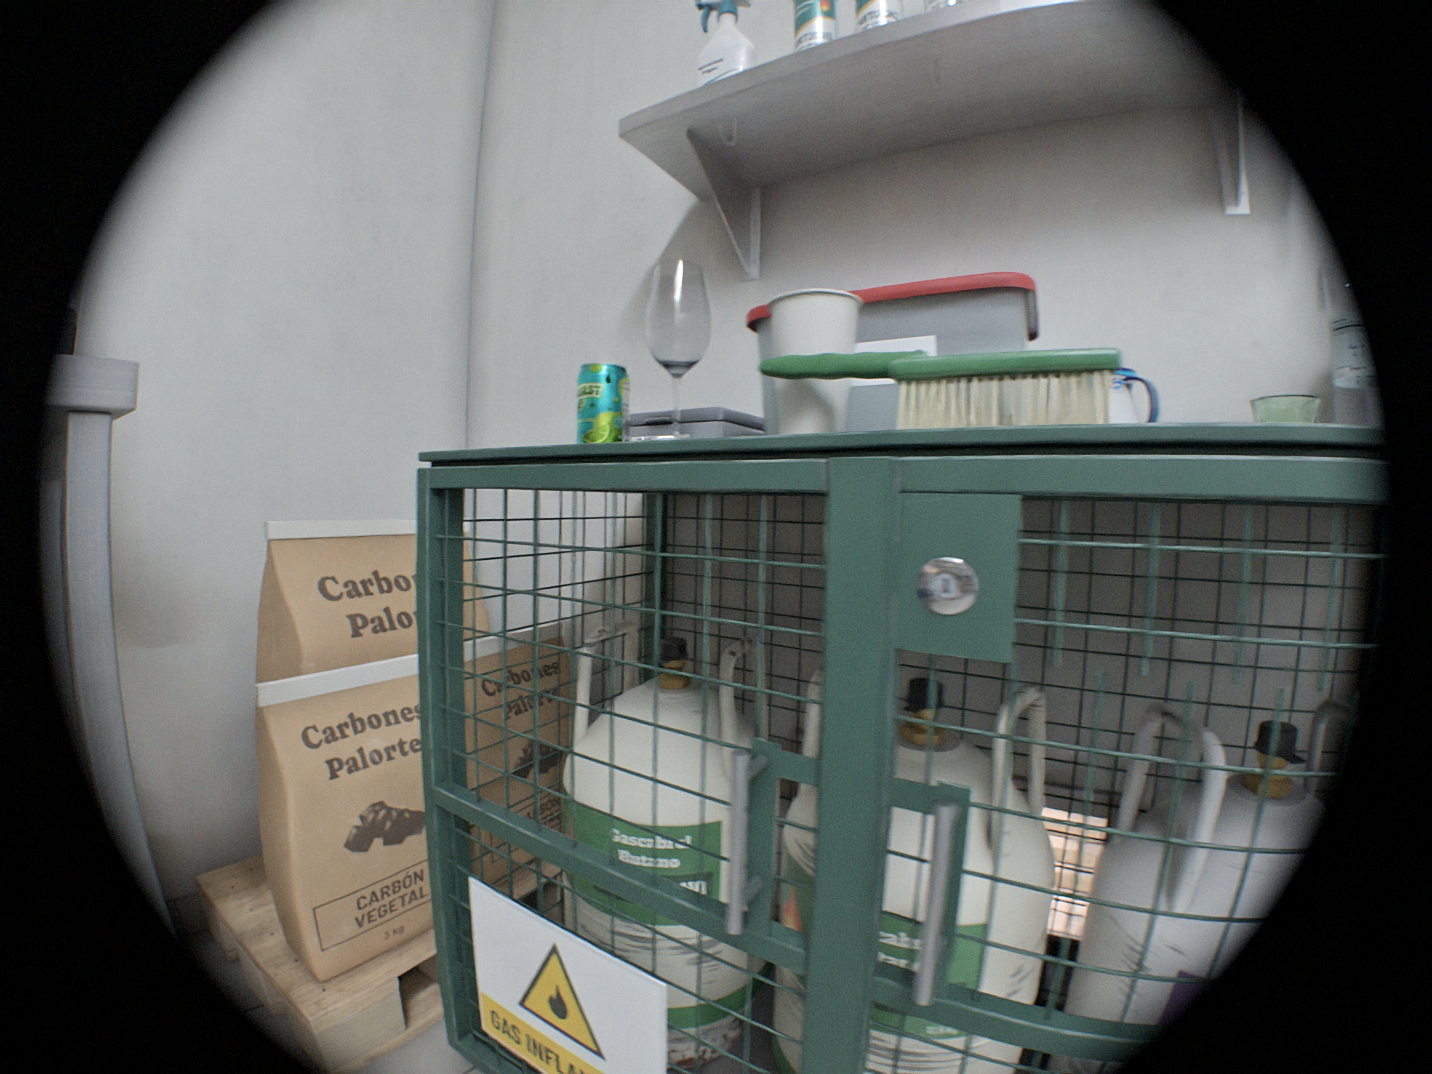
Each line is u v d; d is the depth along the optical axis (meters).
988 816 0.545
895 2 0.679
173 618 0.883
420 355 1.277
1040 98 0.693
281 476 1.037
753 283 0.990
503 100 1.328
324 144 1.049
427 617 0.670
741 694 1.016
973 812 0.544
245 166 0.928
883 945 0.507
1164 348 0.688
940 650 0.378
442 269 1.309
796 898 0.588
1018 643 0.766
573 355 1.208
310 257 1.054
